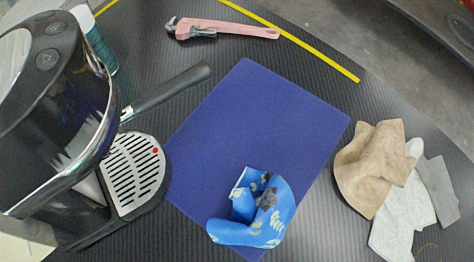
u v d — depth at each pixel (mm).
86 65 221
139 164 490
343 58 581
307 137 506
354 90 546
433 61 1836
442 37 1460
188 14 661
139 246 441
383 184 439
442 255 393
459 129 1579
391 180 429
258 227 380
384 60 1837
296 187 469
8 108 160
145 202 427
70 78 198
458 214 420
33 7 735
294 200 421
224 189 475
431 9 1588
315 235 437
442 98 1690
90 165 263
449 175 457
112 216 419
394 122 487
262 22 632
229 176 483
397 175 426
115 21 677
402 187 425
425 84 1743
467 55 1398
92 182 407
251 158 495
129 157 465
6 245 429
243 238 401
